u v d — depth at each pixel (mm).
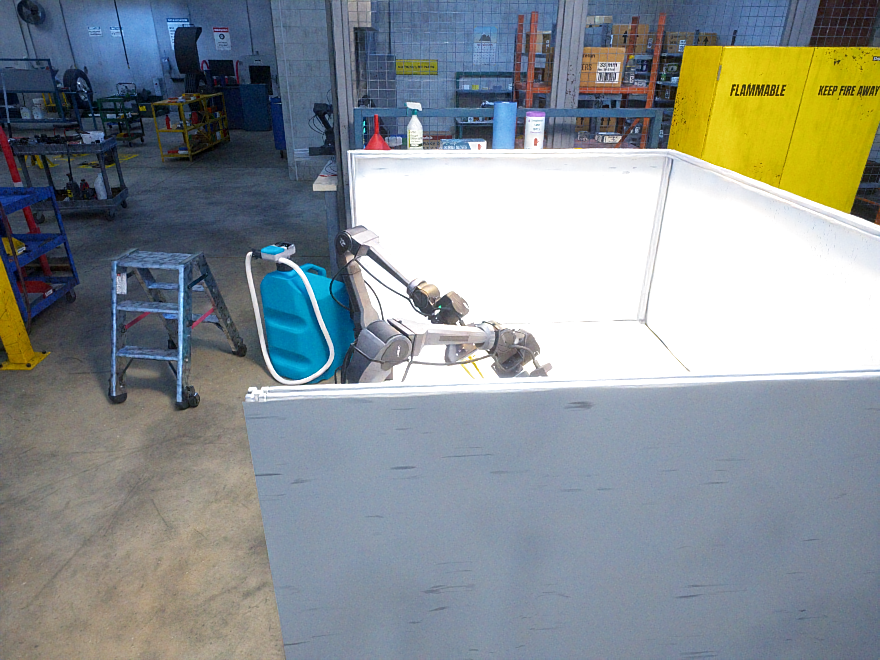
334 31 3240
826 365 1271
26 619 2042
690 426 609
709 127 3018
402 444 587
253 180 8643
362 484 609
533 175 1952
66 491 2626
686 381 592
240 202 7438
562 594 711
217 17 16158
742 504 667
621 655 769
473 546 661
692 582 719
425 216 1984
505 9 7826
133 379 3504
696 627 757
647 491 643
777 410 611
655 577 707
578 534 667
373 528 636
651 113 3370
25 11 15839
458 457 604
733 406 604
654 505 653
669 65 7493
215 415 3172
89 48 16313
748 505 668
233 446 2929
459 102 8310
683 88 3282
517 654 750
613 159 1950
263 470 588
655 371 1872
